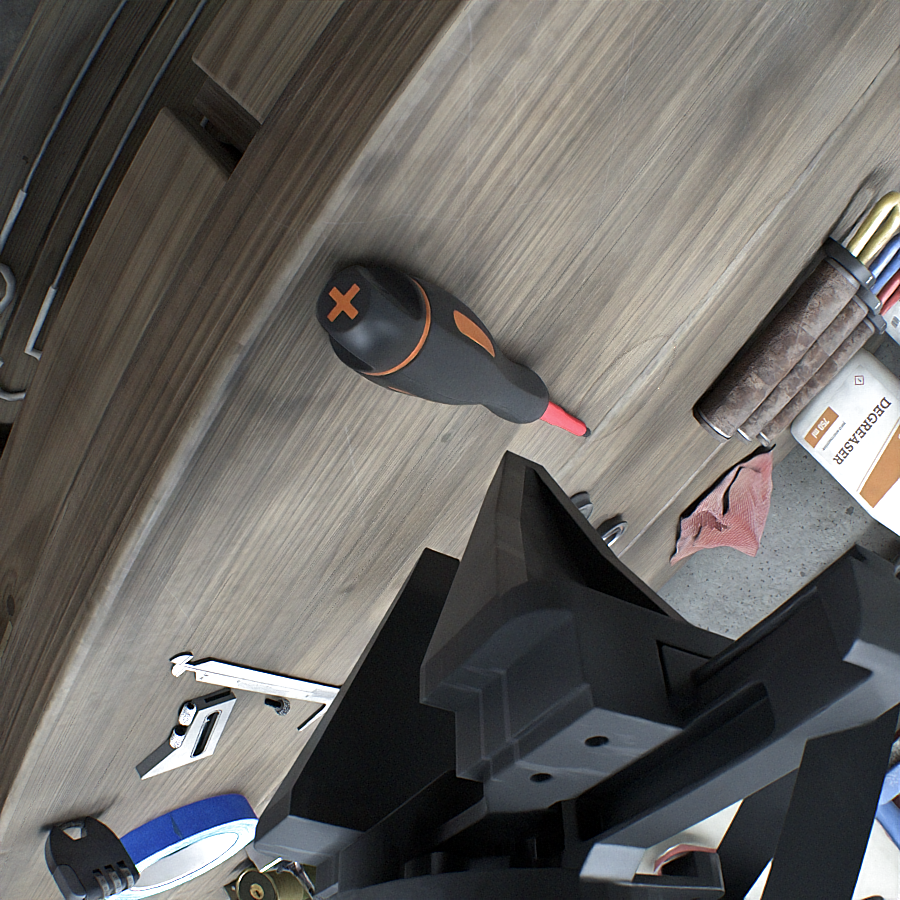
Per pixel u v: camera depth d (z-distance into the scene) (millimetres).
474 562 130
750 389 407
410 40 162
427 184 187
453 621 116
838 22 234
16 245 823
